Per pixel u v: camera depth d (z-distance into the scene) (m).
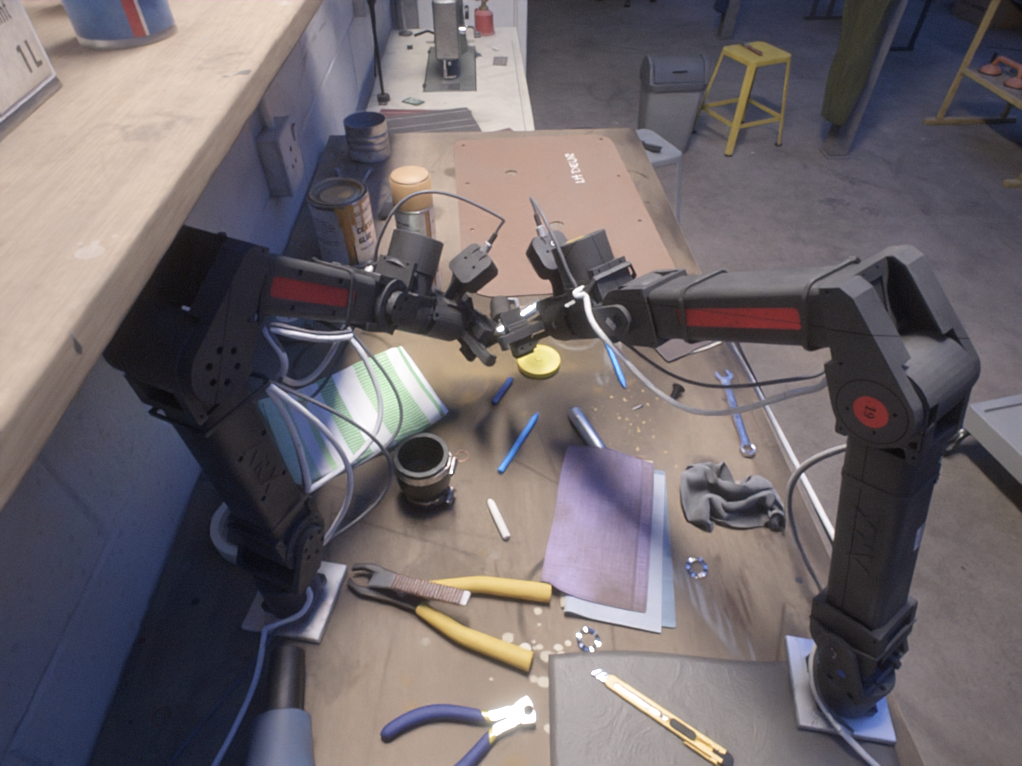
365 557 0.750
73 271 0.241
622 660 0.660
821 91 4.187
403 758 0.597
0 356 0.206
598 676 0.645
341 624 0.691
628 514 0.781
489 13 2.543
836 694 0.592
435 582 0.683
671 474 0.834
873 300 0.400
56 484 0.579
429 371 0.980
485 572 0.734
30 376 0.200
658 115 3.341
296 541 0.621
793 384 2.215
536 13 5.561
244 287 0.436
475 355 0.808
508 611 0.700
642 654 0.664
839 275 0.436
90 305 0.229
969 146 3.572
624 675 0.649
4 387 0.196
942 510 1.838
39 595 0.553
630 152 1.527
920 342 0.424
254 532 0.601
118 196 0.283
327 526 0.781
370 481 0.829
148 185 0.290
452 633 0.666
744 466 0.842
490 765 0.593
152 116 0.348
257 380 0.968
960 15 5.334
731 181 3.296
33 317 0.221
